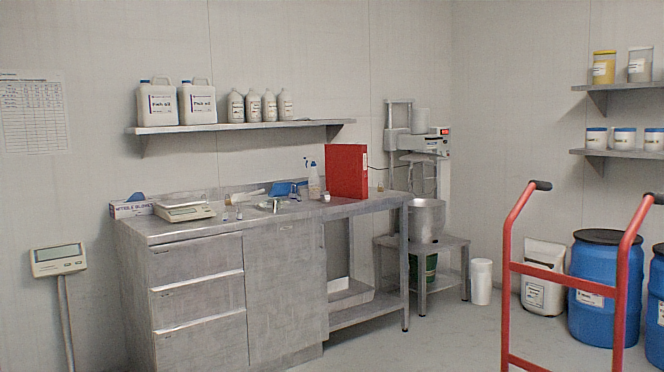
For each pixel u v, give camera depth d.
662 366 2.676
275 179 3.302
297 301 2.733
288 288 2.691
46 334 2.609
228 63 3.036
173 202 2.610
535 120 3.576
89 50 2.594
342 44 3.503
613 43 3.093
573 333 3.090
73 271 2.552
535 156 3.607
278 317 2.673
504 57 3.724
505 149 3.804
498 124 3.830
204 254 2.397
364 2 3.576
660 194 1.337
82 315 2.701
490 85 3.850
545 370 1.484
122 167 2.744
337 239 3.648
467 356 2.909
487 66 3.853
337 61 3.493
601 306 2.918
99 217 2.702
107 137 2.685
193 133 2.954
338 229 3.644
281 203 2.891
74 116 2.584
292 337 2.738
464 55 4.018
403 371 2.765
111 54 2.656
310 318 2.795
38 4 2.445
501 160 3.844
